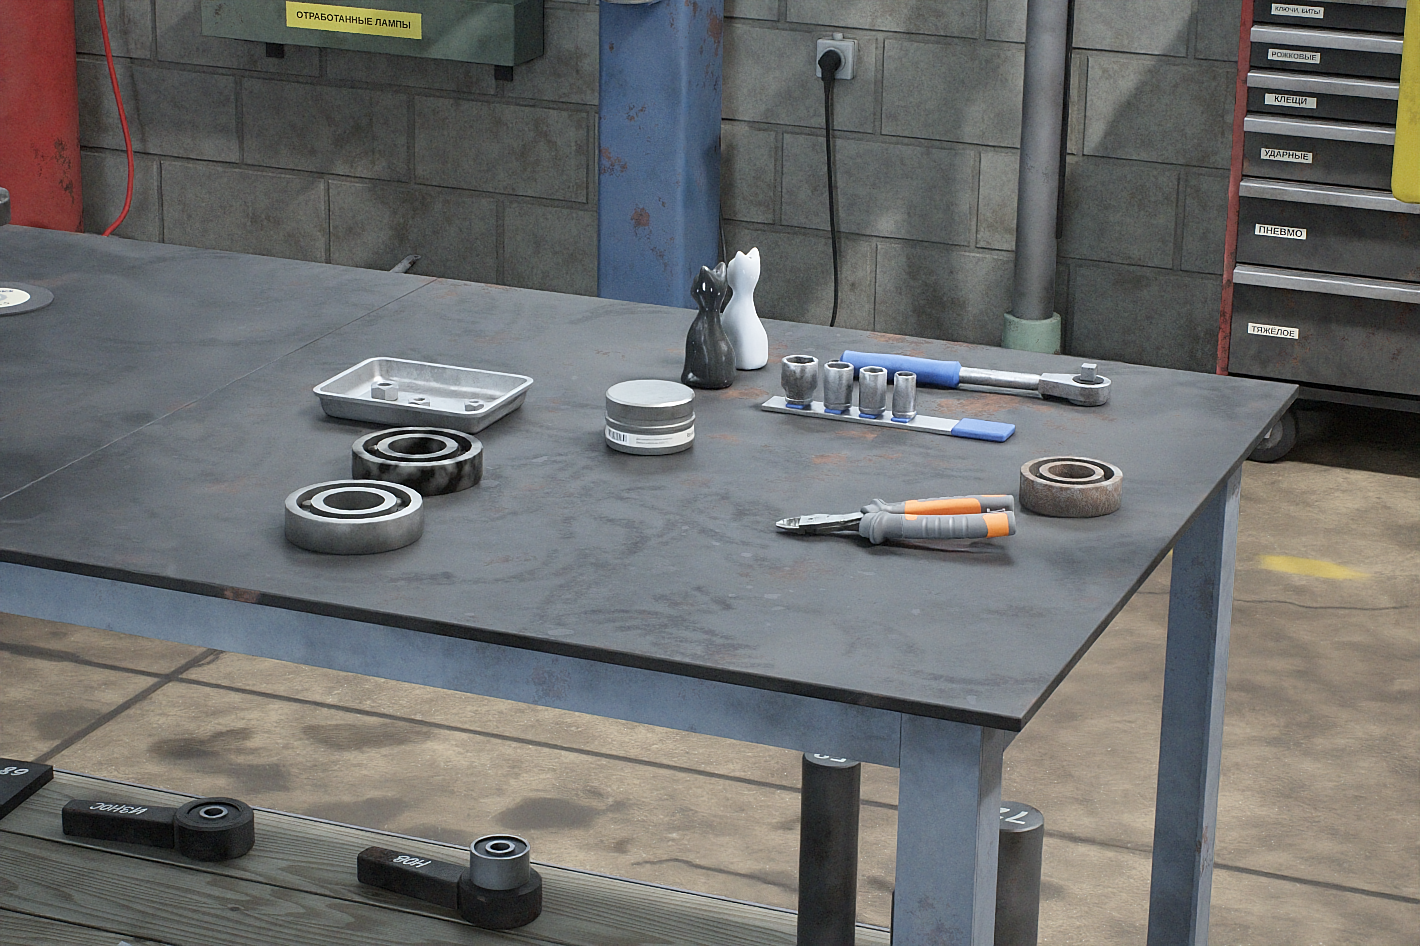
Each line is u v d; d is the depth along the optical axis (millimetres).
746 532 2592
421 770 4251
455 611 2408
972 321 6209
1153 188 5998
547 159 6456
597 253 6074
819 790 3137
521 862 3292
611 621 2394
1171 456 2805
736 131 6283
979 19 6037
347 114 6601
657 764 4284
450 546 2547
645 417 2767
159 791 3611
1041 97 5758
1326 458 5620
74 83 6594
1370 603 4926
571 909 3340
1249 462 5590
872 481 2723
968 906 2333
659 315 3217
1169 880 3169
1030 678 2301
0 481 2680
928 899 2344
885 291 6260
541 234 6509
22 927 3278
